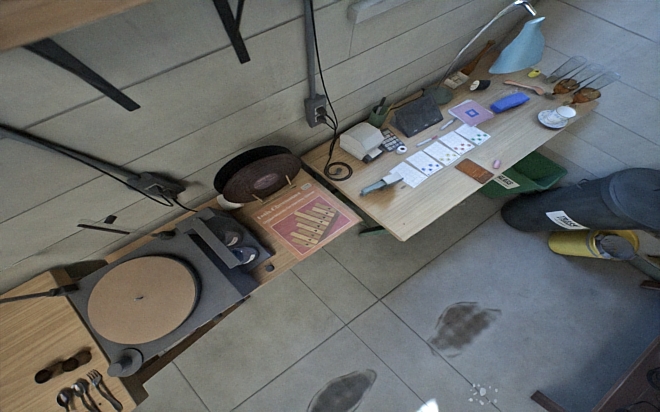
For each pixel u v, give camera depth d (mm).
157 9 249
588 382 1202
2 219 371
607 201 936
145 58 284
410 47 620
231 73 373
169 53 294
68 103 280
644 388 1034
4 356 490
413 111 825
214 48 322
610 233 1314
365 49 517
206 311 478
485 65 992
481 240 1467
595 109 972
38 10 120
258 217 699
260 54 373
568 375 1213
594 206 996
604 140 1034
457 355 1243
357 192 777
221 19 293
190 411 1152
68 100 277
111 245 646
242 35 328
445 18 591
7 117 258
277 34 358
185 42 294
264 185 599
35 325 511
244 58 360
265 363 1226
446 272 1396
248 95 437
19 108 257
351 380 1200
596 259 1428
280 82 455
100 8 132
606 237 1230
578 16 809
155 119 368
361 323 1296
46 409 458
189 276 482
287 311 1316
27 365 484
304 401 1169
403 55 636
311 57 427
